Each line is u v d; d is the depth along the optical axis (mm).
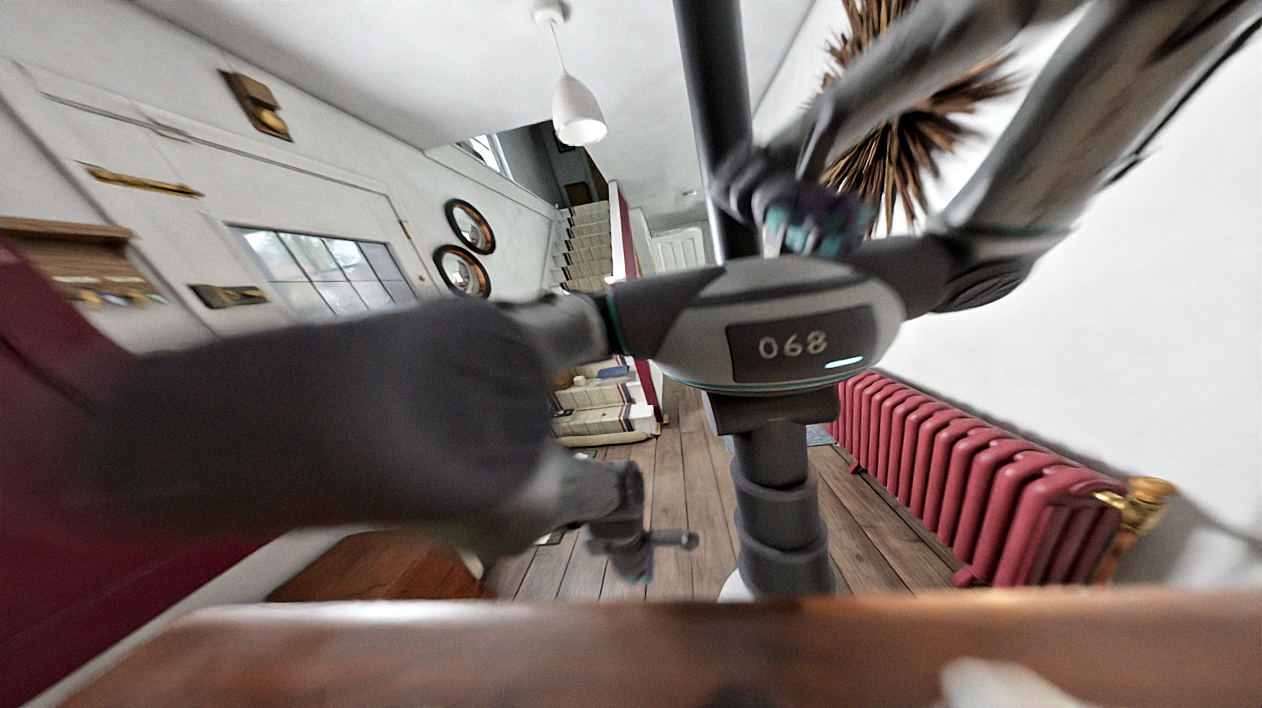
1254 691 121
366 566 831
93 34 728
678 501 1386
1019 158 201
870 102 191
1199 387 483
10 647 374
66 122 668
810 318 218
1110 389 587
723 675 152
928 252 249
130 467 56
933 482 849
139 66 786
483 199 2272
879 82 180
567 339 194
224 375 57
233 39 935
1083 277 589
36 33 656
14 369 415
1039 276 658
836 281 231
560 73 1310
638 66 1347
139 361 65
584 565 1142
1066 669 135
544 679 162
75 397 62
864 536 1071
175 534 67
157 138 790
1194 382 487
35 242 596
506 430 83
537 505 116
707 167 286
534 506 115
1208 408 479
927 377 1033
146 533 66
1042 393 703
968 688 84
